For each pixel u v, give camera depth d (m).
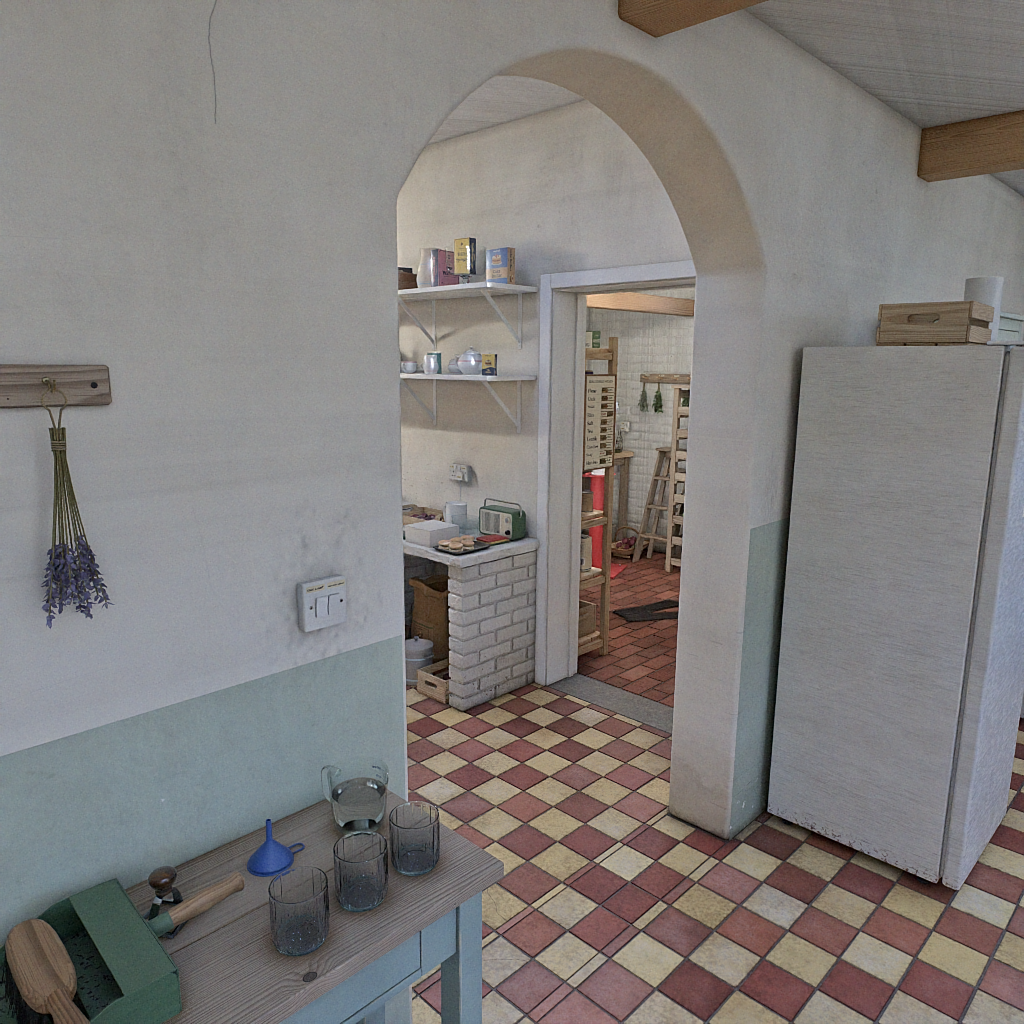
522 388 3.903
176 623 1.199
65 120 1.001
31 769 1.079
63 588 1.019
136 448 1.120
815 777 2.715
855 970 2.168
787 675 2.738
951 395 2.261
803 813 2.765
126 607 1.142
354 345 1.359
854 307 2.890
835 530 2.551
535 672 4.083
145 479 1.136
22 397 0.996
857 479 2.480
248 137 1.174
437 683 3.848
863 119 2.719
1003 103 2.816
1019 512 2.291
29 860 1.094
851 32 2.225
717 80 2.044
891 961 2.202
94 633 1.114
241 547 1.259
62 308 1.028
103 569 1.111
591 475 6.118
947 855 2.440
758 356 2.426
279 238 1.232
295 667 1.363
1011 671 2.541
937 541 2.339
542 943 2.259
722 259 2.438
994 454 2.215
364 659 1.470
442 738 3.485
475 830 2.802
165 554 1.172
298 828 1.354
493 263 3.691
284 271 1.246
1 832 1.063
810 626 2.655
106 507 1.102
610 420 4.186
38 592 1.055
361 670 1.469
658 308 6.016
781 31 2.222
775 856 2.669
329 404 1.339
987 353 2.184
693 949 2.243
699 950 2.238
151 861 1.223
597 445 4.135
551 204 3.620
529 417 3.895
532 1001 2.055
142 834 1.206
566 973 2.149
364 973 1.123
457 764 3.261
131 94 1.052
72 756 1.116
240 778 1.316
